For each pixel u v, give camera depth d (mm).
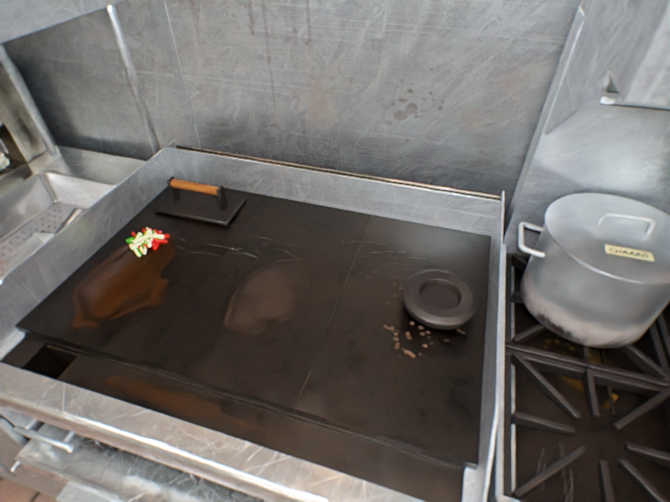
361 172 1152
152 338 805
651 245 738
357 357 769
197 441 656
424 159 1070
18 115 1259
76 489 936
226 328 821
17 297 826
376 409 696
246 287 900
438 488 630
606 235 758
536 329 852
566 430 702
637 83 428
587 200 839
